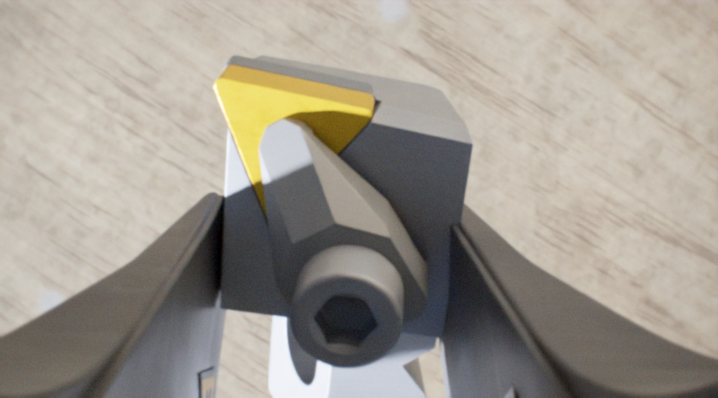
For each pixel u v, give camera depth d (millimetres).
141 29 257
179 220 129
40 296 259
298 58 258
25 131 258
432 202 129
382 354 116
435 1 259
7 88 257
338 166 123
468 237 123
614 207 261
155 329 96
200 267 122
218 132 259
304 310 115
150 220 259
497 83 260
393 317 114
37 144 258
